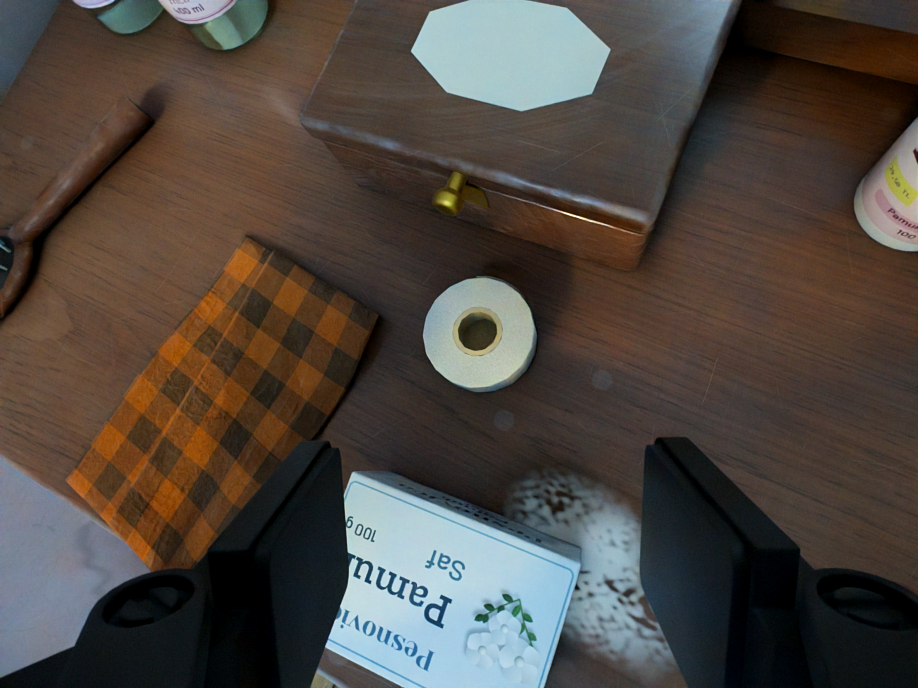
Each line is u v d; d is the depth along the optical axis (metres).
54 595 0.710
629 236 0.255
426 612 0.239
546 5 0.262
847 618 0.058
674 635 0.090
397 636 0.239
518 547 0.236
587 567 0.275
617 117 0.243
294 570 0.080
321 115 0.278
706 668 0.077
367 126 0.270
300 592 0.082
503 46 0.263
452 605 0.237
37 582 0.678
